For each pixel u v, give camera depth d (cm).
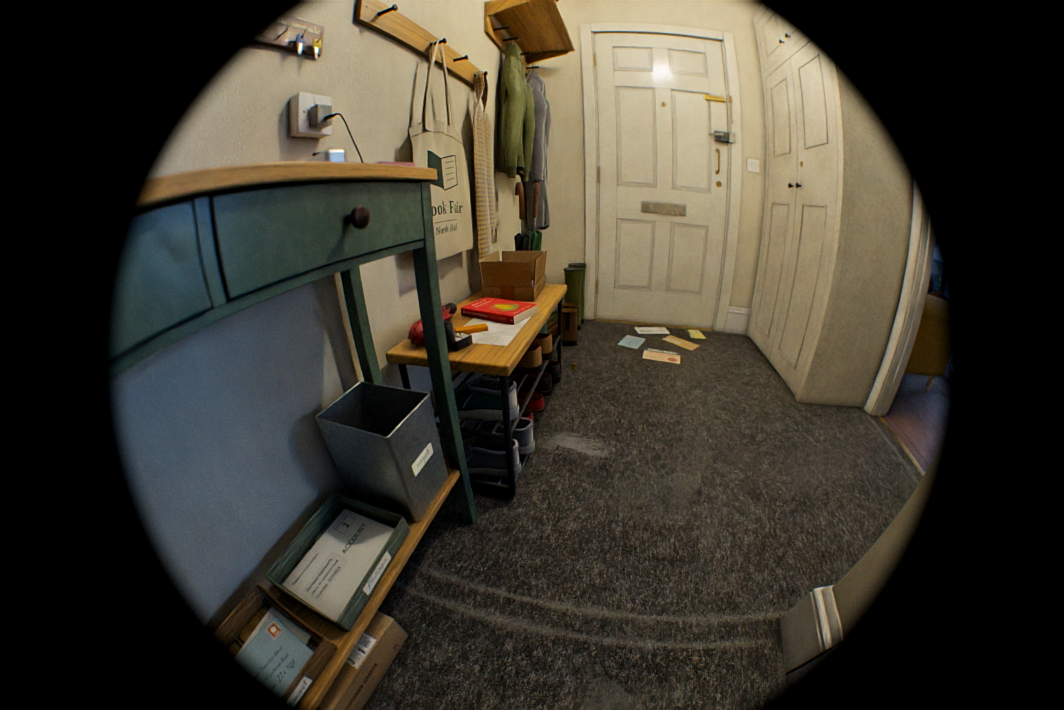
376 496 60.6
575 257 218.3
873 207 80.0
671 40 134.8
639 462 104.6
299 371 55.5
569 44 135.2
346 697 32.4
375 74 56.7
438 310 59.7
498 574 70.2
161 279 14.7
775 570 59.8
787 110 110.9
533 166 163.2
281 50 31.5
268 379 48.3
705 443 109.9
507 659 50.2
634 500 90.0
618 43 145.4
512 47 113.5
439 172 85.8
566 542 78.5
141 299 13.1
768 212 160.4
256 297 24.9
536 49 142.7
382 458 53.5
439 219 90.2
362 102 56.5
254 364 45.1
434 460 66.3
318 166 27.4
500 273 110.6
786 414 119.8
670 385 148.6
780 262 150.1
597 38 146.8
